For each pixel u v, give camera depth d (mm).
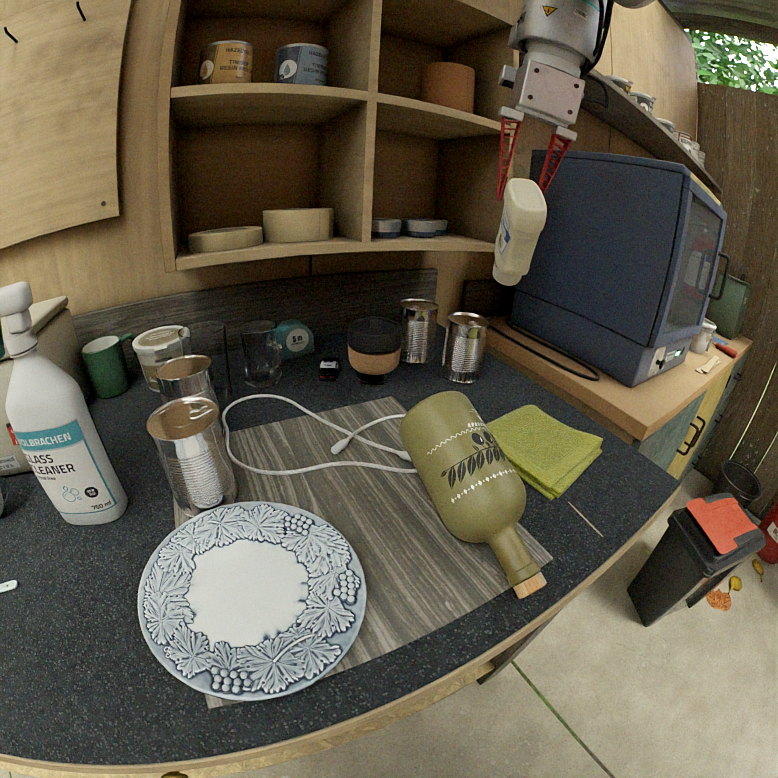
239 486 396
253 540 320
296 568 298
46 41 227
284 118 513
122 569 275
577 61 250
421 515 376
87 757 105
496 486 302
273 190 622
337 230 604
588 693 759
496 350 890
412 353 691
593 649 900
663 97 946
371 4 330
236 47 332
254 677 199
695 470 1688
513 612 273
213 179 559
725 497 848
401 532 355
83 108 356
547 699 771
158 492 374
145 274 591
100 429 464
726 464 1373
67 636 193
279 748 171
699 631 836
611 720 650
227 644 223
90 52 297
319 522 342
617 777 461
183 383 392
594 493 403
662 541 932
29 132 317
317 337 801
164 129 324
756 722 370
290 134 578
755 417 1297
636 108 655
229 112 428
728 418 1466
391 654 242
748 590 907
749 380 1315
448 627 264
